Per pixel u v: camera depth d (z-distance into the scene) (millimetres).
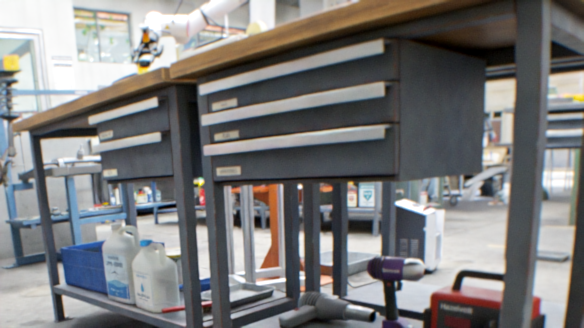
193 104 1455
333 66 973
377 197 4112
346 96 936
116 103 1601
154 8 8030
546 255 3035
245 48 1060
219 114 1212
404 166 947
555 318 1382
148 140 1463
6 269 4087
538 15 679
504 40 987
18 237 4137
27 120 2030
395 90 889
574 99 2656
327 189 2378
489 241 3658
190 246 1491
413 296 1715
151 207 4443
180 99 1377
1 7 4207
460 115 1052
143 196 8109
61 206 4911
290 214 1735
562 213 5017
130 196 2527
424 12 784
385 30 871
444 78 987
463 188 9206
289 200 1724
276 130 1126
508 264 808
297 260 1791
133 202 2544
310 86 1027
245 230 2148
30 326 2389
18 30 4351
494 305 1069
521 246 785
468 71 1045
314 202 1595
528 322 826
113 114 1575
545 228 4107
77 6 7271
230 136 1240
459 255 3227
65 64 4658
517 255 793
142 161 1563
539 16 678
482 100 1106
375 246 3765
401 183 4502
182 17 1991
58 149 4783
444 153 1034
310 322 1527
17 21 4314
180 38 2073
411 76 913
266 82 1114
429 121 977
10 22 4280
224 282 1423
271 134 1140
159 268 1721
